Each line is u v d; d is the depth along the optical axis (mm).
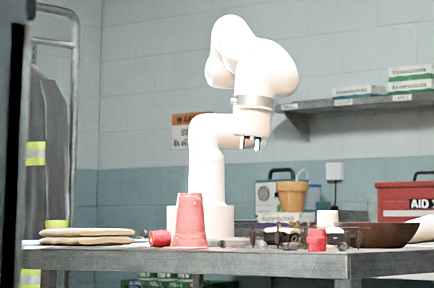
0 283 707
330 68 5176
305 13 5313
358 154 5012
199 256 2061
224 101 5547
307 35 5288
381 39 5026
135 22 6021
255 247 2237
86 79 6037
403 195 4305
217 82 2288
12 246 718
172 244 2162
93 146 6022
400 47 4957
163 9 5903
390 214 4311
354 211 4961
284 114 5042
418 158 4820
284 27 5380
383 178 4914
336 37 5181
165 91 5809
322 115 5165
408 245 2315
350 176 5021
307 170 5173
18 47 741
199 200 2177
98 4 6180
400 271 2004
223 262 2024
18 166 729
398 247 2151
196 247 2141
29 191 3470
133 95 5948
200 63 5684
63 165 3433
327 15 5232
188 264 2074
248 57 2062
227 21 2253
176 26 5826
